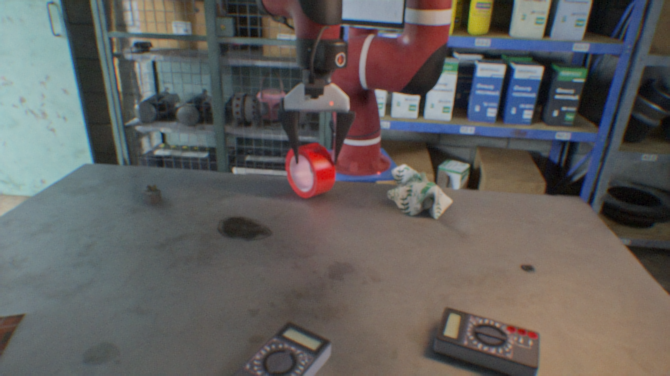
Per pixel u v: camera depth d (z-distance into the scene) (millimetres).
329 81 902
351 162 1337
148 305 672
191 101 2476
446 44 1091
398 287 731
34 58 2481
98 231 855
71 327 626
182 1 2367
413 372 574
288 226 895
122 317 647
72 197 976
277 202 987
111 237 837
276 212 946
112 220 894
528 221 946
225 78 2711
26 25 2411
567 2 1988
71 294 689
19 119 2629
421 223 924
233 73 2694
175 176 1093
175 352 591
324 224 907
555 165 2712
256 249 817
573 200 1045
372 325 649
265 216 929
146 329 627
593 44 1988
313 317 660
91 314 651
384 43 1122
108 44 2214
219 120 2315
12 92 2564
